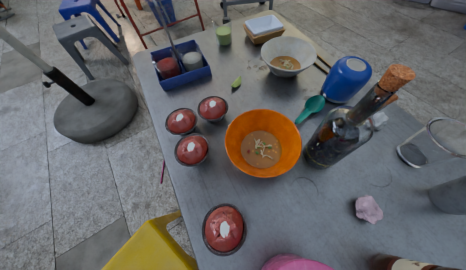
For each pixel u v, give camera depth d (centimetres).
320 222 32.1
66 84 88.6
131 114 108.4
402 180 35.3
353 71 37.8
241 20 69.7
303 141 40.8
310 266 19.9
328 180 35.9
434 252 29.1
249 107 46.7
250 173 30.8
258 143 38.7
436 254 29.0
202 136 38.9
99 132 96.9
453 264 28.2
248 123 39.3
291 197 34.5
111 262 48.0
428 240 30.0
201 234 31.9
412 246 29.7
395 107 44.7
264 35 57.5
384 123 40.9
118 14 177.2
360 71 37.8
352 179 35.8
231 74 53.6
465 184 27.6
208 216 30.5
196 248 30.8
